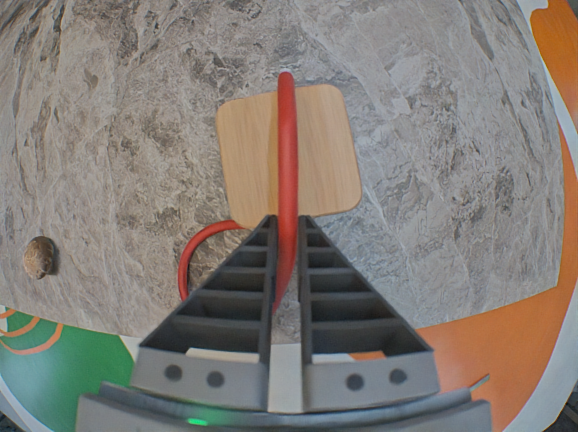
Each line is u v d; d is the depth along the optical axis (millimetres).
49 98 197
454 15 183
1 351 235
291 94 101
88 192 205
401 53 190
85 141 201
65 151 202
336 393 55
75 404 234
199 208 205
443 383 219
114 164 203
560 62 180
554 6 165
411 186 201
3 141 201
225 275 88
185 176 203
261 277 88
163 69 195
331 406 52
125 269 211
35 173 204
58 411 240
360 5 186
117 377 224
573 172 195
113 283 212
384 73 193
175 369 57
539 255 204
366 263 207
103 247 209
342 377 58
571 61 177
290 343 214
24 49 189
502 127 193
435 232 204
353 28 189
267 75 195
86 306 216
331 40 191
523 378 220
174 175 203
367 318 87
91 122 199
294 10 188
